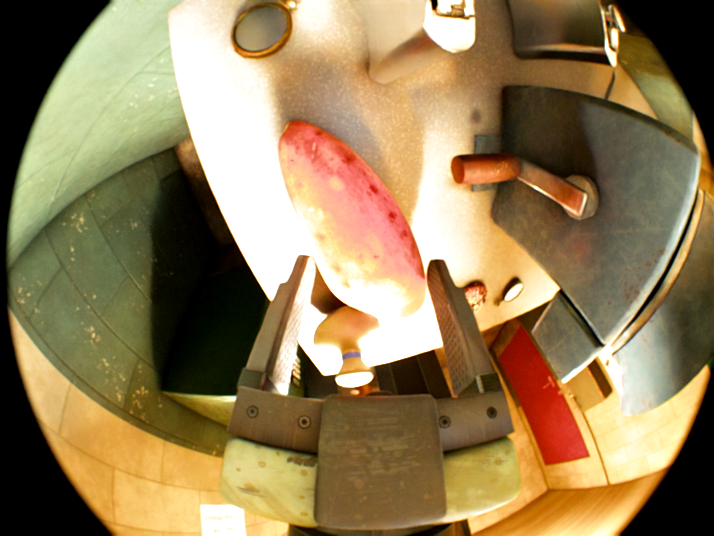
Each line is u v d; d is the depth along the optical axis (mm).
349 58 114
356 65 119
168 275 649
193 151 737
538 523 524
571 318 123
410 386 789
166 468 284
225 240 1082
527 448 1598
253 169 156
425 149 171
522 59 108
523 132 133
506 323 2337
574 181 92
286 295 120
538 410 1626
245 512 470
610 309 81
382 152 168
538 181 120
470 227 234
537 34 69
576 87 117
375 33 88
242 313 686
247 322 651
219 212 973
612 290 79
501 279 312
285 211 186
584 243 103
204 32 66
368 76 126
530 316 1851
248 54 88
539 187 121
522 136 136
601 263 88
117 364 297
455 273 279
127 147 262
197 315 708
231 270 914
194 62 81
